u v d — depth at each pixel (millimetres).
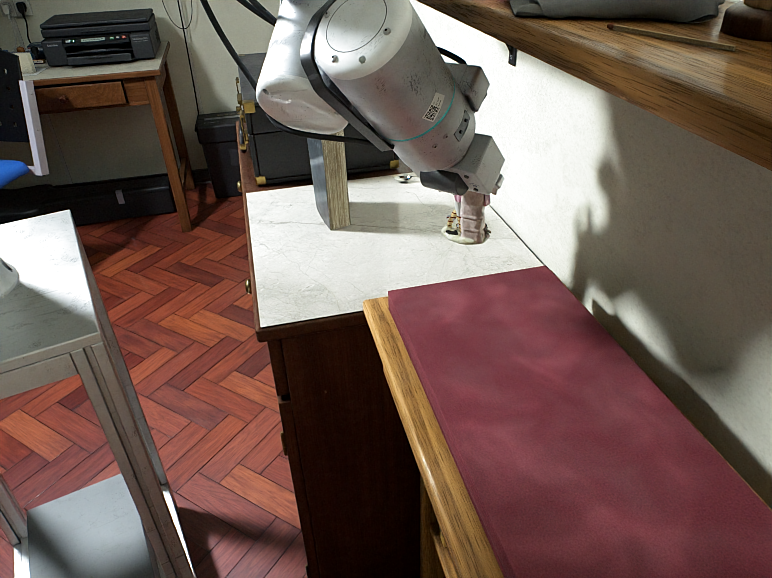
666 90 306
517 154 955
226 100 3060
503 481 476
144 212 2900
